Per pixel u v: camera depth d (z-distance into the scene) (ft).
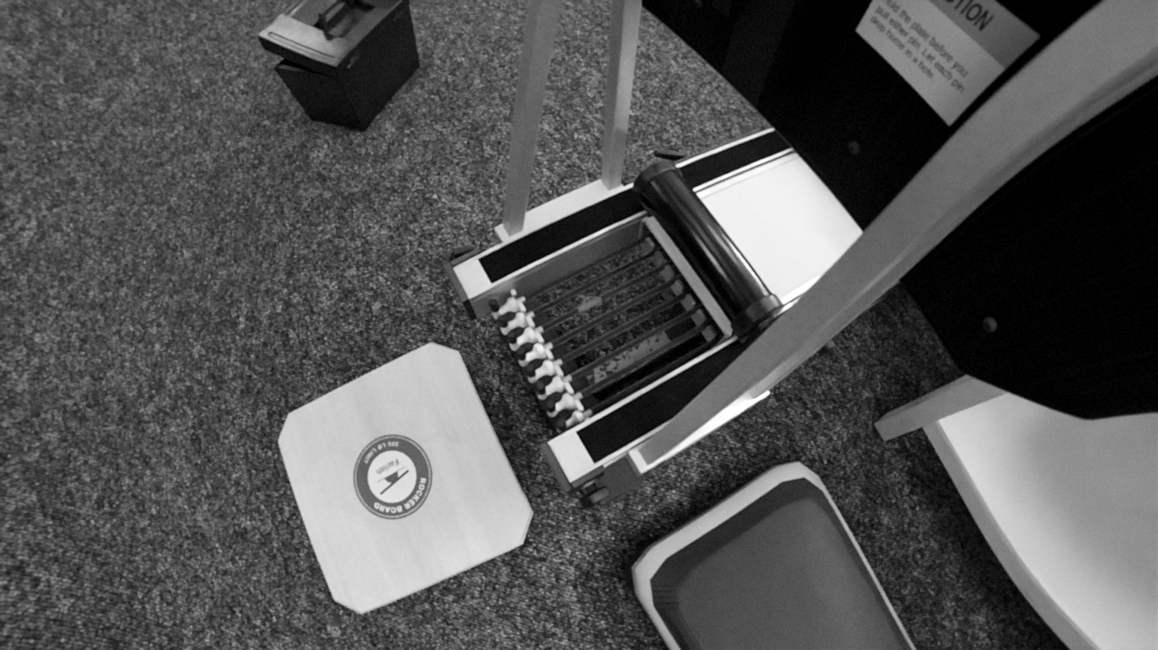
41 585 3.048
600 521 3.352
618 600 3.185
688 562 2.676
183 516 3.227
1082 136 0.713
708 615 2.552
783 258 2.586
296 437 3.254
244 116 4.553
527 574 3.230
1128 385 0.817
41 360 3.612
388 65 4.206
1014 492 2.649
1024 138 0.543
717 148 2.800
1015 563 2.574
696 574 2.625
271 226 4.064
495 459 3.251
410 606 3.129
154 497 3.262
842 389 3.670
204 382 3.584
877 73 0.992
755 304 2.102
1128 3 0.458
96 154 4.381
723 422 2.305
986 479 2.678
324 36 3.537
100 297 3.825
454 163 4.263
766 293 2.132
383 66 4.143
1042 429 2.787
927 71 0.875
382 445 3.258
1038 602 2.546
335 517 3.093
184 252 3.988
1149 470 2.708
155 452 3.378
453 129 4.399
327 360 3.669
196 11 5.164
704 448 3.519
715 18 1.374
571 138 4.366
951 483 3.432
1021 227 0.859
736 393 1.442
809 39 1.112
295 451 3.222
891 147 1.082
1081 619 2.411
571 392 2.442
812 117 1.279
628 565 3.115
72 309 3.780
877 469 3.474
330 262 3.940
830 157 1.306
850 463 3.490
